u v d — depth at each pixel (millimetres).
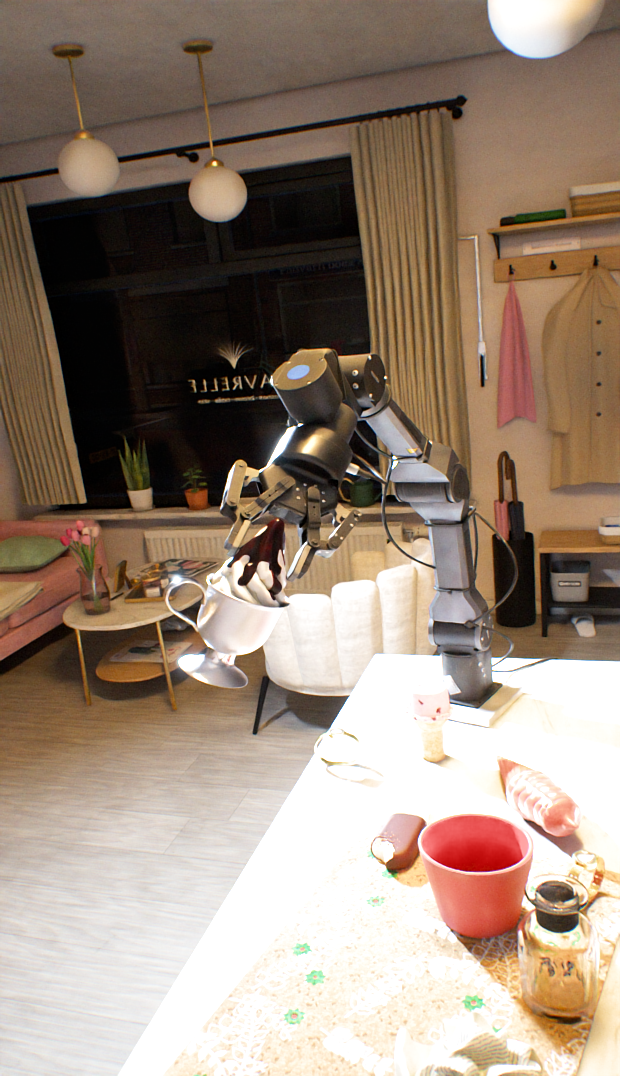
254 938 869
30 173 3820
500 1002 756
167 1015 781
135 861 2408
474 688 1307
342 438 862
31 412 4212
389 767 1173
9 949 2102
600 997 755
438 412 3634
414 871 945
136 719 3310
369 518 4120
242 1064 718
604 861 880
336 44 3036
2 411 4318
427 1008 757
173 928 2121
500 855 883
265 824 2527
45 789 2850
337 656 2744
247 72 3266
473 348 3708
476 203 3509
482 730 1251
